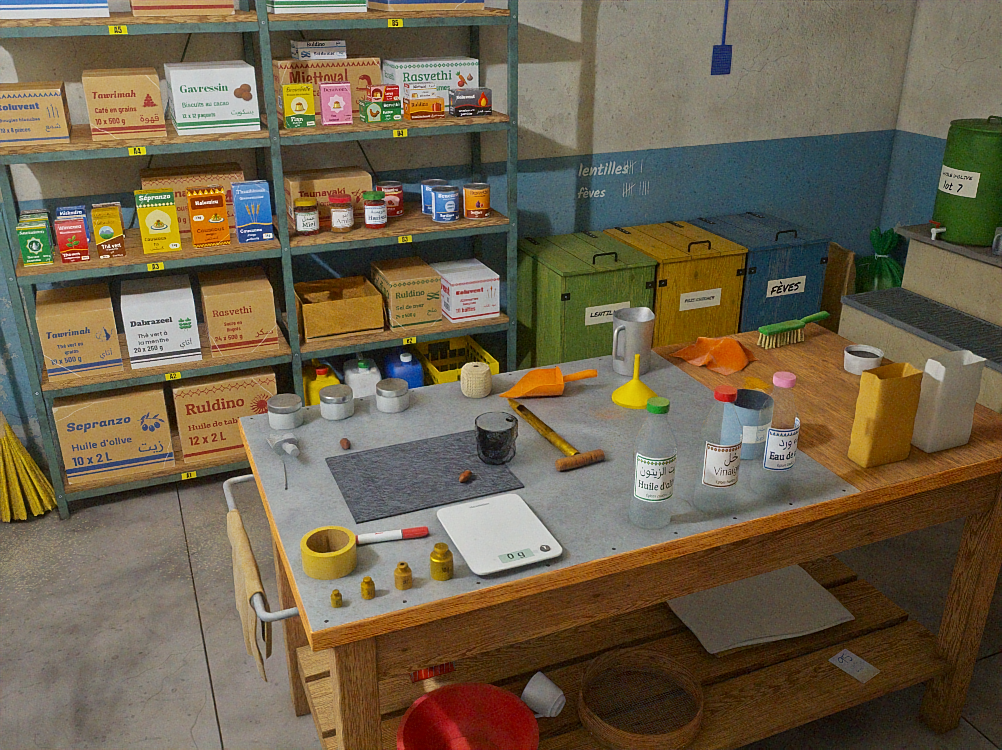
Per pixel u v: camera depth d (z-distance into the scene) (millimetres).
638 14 3830
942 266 3957
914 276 4108
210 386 3318
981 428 2071
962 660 2249
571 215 4061
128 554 3070
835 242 4272
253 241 3196
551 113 3847
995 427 2076
